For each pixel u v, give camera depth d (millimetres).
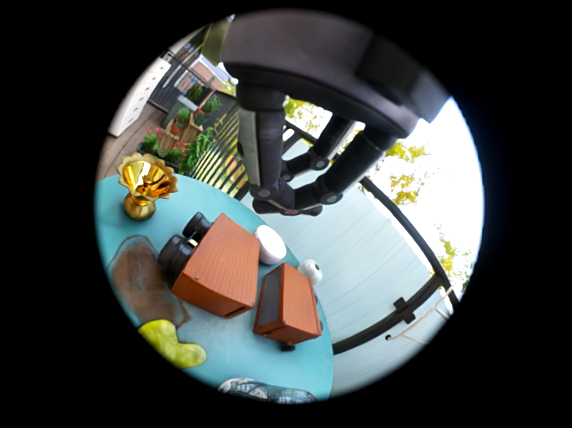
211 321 102
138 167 93
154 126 1077
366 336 273
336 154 471
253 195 74
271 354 110
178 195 198
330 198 82
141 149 635
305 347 151
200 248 110
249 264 153
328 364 132
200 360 51
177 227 157
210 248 122
